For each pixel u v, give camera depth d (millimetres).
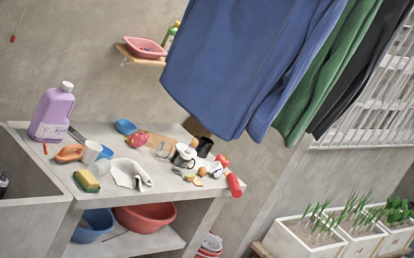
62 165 3691
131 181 3858
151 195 3856
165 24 4161
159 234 4446
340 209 5483
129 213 4239
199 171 4228
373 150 5423
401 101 5171
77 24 3755
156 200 3910
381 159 5605
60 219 3496
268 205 4869
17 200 3281
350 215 5572
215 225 5050
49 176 3556
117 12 3881
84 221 4120
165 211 4510
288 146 2615
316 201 5298
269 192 4797
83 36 3825
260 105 2478
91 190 3586
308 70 2550
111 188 3716
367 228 5513
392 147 5609
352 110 4999
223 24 2551
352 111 5042
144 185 3883
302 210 5236
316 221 4805
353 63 2682
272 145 4784
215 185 4246
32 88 3805
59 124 3780
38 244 3496
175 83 2665
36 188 3604
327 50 2511
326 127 2766
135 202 3801
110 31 3925
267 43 2470
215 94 2590
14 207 3248
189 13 2644
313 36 2347
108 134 4182
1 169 3760
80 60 3906
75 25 3750
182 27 2666
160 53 4007
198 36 2604
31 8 3519
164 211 4516
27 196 3643
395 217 5639
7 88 3701
